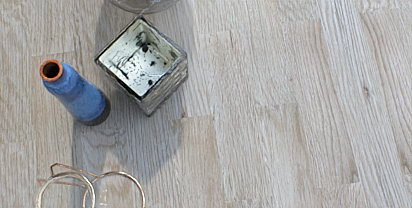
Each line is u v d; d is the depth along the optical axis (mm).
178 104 677
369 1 733
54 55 694
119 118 669
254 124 671
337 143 665
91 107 586
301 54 704
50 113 668
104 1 722
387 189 648
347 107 681
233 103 679
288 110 678
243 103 679
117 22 712
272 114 676
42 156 650
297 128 670
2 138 656
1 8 714
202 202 637
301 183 648
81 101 552
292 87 688
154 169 649
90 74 687
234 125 669
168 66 673
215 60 698
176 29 711
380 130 672
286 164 655
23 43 699
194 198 638
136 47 665
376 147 665
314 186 647
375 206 641
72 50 697
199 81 688
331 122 674
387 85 693
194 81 687
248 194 642
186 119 670
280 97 683
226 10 722
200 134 664
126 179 644
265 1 728
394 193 647
